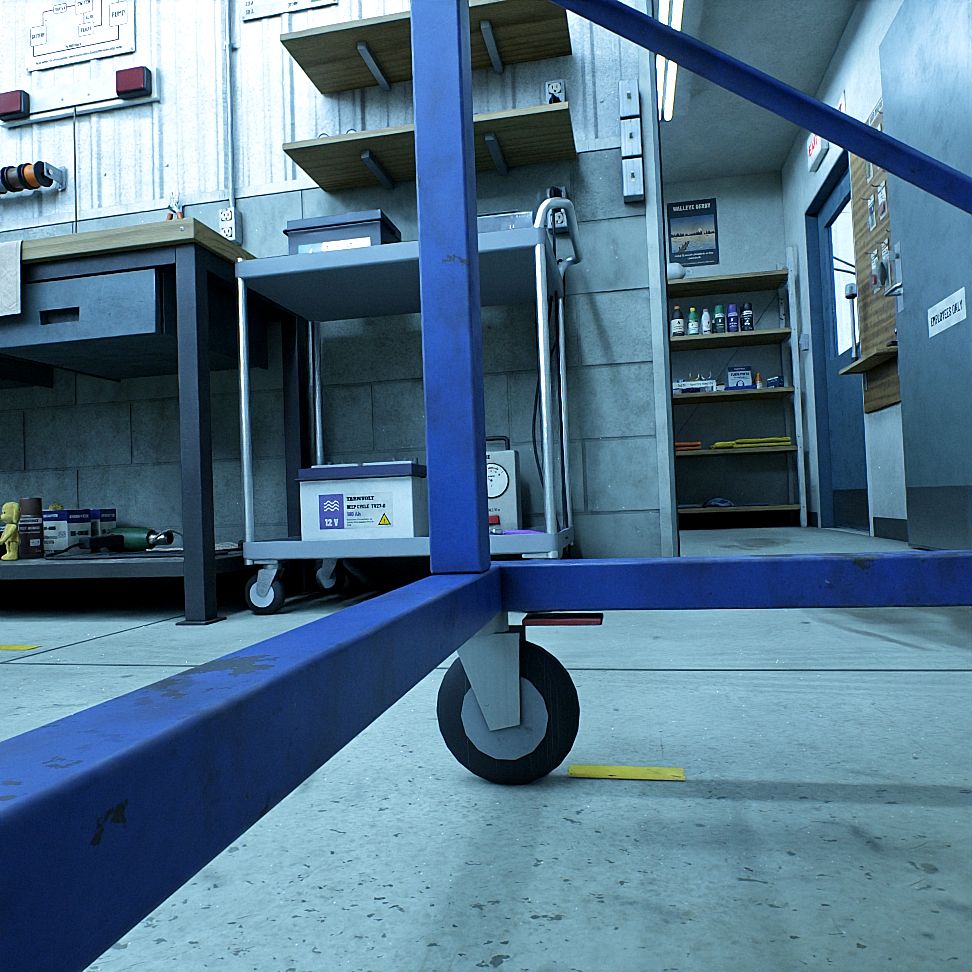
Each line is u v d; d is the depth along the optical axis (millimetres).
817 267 4740
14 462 2428
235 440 2265
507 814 571
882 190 3275
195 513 1629
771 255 5391
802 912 420
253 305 2116
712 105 4443
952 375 2435
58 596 2308
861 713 790
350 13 2219
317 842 535
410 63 2086
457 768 676
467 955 393
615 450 2032
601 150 2058
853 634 1222
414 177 2148
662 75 3948
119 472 2346
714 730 755
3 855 128
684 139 4861
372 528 1885
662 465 2005
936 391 2569
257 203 2264
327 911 441
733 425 5426
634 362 2030
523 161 2073
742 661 1060
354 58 2051
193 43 2327
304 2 2241
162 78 2348
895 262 2896
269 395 2245
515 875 476
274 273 1706
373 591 2129
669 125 4669
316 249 1929
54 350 1834
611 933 408
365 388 2182
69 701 974
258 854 519
